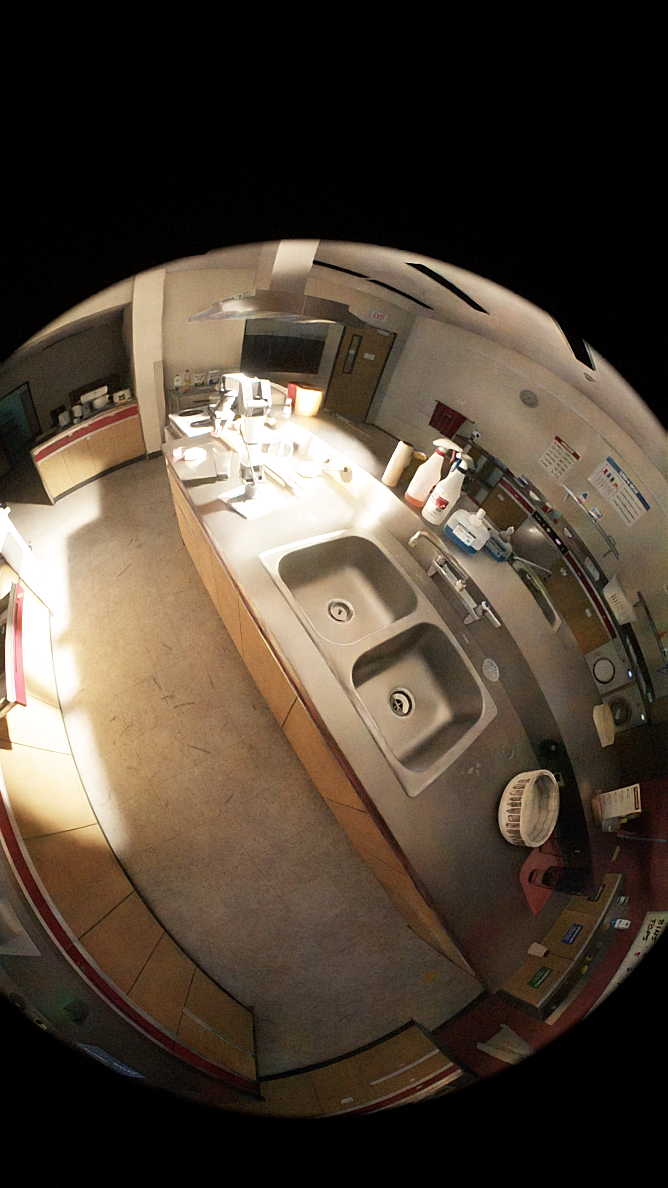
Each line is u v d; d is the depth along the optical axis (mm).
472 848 600
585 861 514
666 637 1043
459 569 682
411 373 2142
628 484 763
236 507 833
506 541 755
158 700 1467
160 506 1990
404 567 888
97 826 1046
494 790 671
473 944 476
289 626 726
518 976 660
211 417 691
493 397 1559
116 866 980
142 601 1651
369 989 984
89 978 275
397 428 3211
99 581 1642
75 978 220
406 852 577
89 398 1059
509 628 702
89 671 1426
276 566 786
